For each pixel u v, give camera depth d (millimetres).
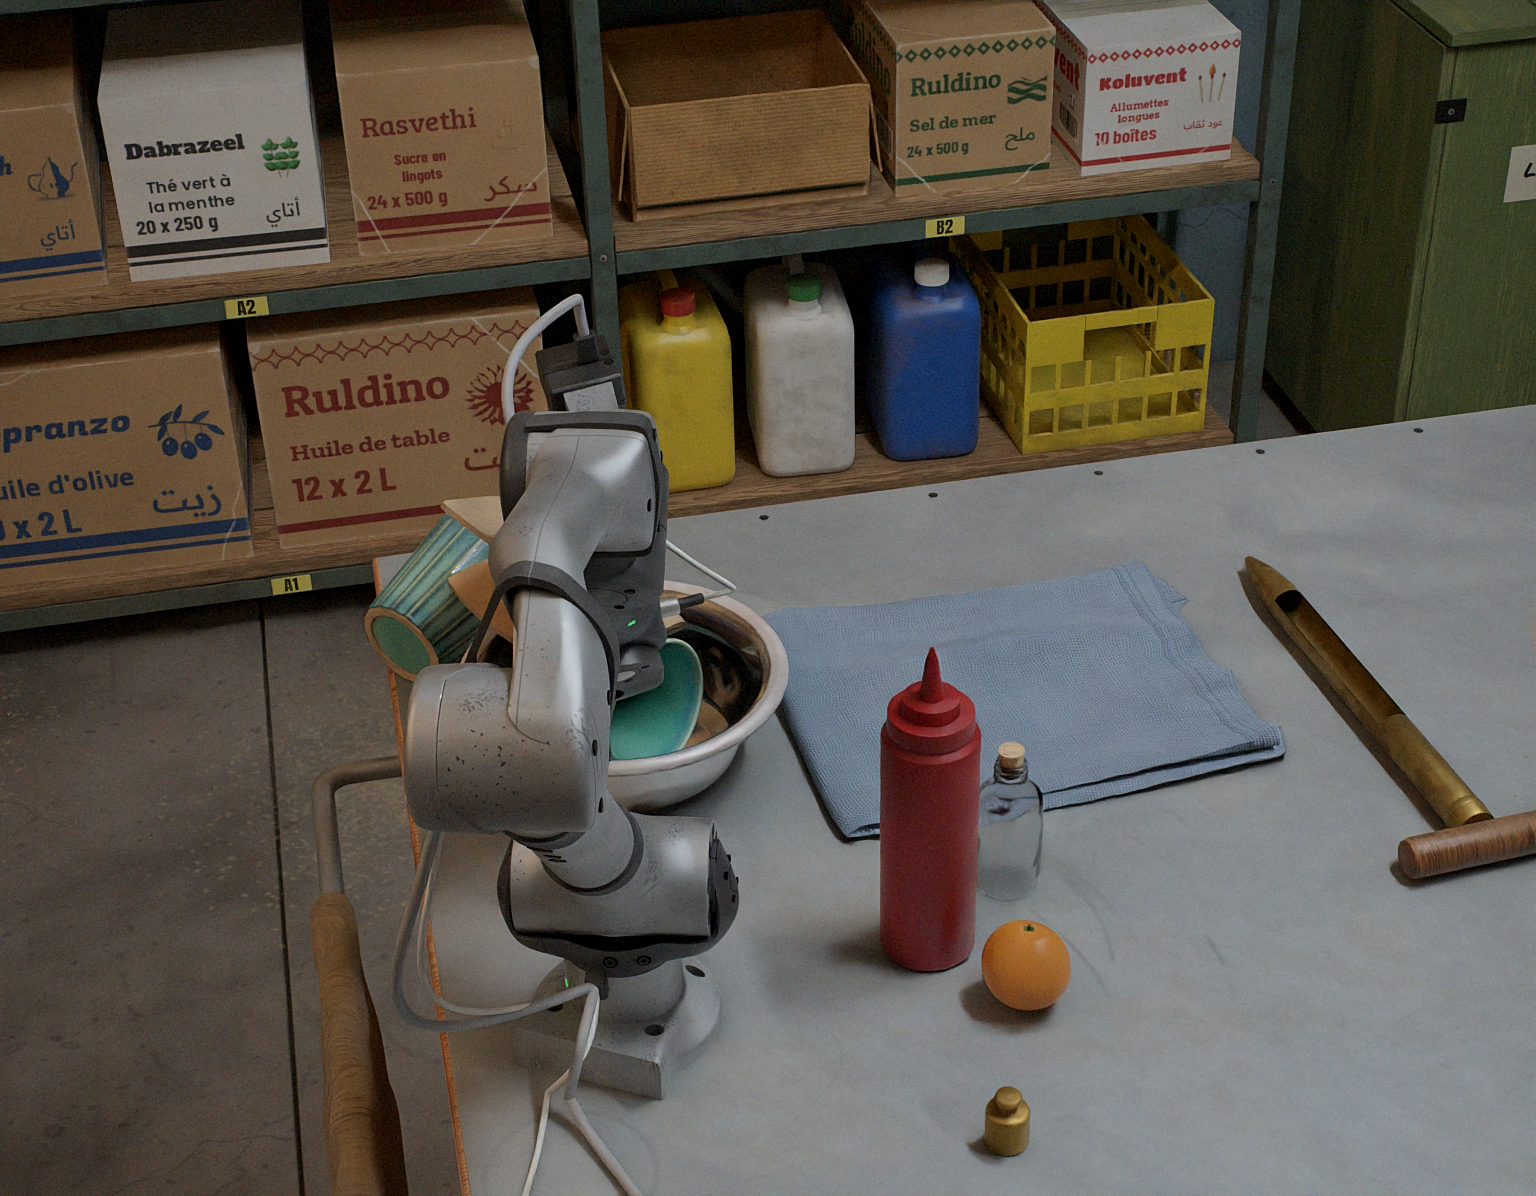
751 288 3210
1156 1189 1248
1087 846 1477
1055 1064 1324
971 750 1309
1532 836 1443
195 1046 2546
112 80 2805
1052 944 1335
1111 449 3283
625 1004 1316
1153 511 1794
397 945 1114
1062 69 3073
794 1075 1323
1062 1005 1362
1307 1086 1305
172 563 3099
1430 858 1428
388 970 2635
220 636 3180
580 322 1346
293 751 2968
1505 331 3164
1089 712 1571
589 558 1053
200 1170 2401
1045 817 1501
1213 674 1605
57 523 3038
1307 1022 1346
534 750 935
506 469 1130
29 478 2996
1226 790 1518
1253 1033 1340
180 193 2834
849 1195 1250
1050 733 1554
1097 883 1448
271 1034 2558
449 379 3044
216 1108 2470
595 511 1071
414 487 3118
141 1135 2442
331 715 3027
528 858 1279
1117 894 1439
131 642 3173
